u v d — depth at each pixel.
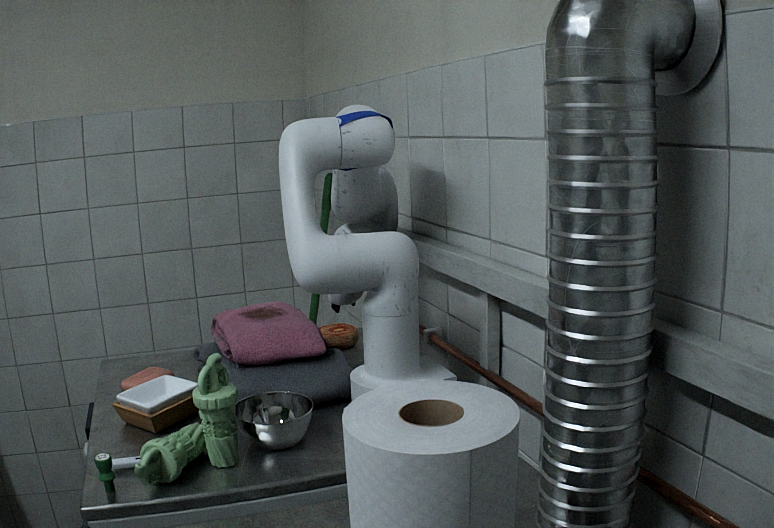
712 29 0.507
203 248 1.949
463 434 0.415
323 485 0.812
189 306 1.962
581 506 0.580
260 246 2.009
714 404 0.570
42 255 1.778
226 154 1.926
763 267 0.503
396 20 1.243
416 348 0.925
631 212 0.520
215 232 1.954
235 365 1.036
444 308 1.164
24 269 1.764
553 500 0.600
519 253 0.904
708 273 0.570
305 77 1.969
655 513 0.657
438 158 1.121
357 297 1.234
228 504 0.773
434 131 1.124
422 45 1.144
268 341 1.032
